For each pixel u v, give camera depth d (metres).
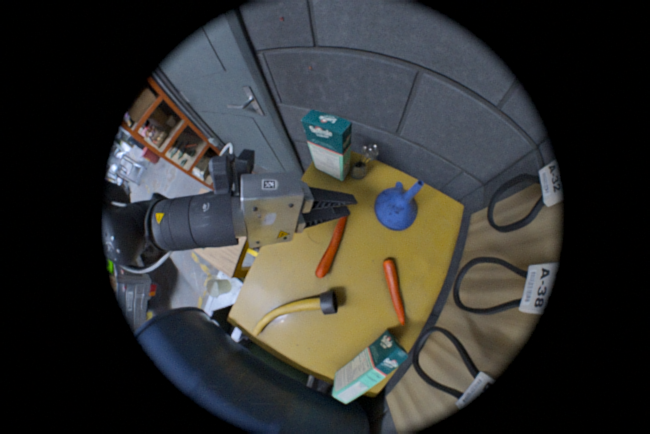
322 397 0.248
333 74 0.282
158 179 1.778
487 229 0.256
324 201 0.223
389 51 0.182
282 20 0.162
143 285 0.737
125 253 0.077
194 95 0.534
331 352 0.298
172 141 0.814
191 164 1.105
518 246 0.154
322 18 0.151
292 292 0.345
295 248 0.373
